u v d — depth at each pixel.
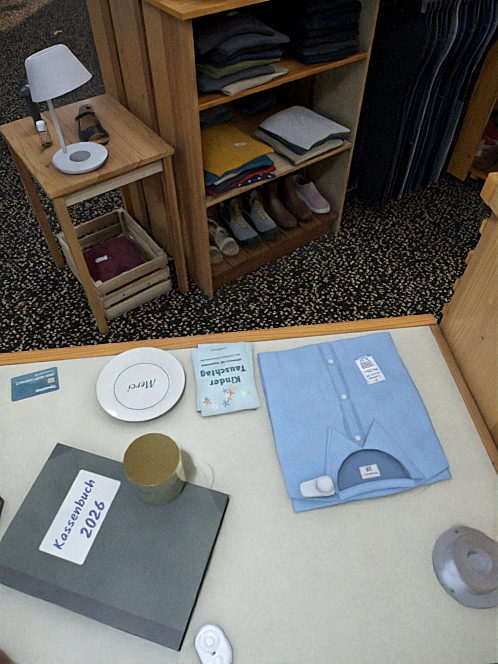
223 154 1.862
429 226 2.596
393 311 2.203
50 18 4.714
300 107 2.187
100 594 0.646
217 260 2.196
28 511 0.717
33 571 0.663
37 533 0.696
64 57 1.376
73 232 1.696
